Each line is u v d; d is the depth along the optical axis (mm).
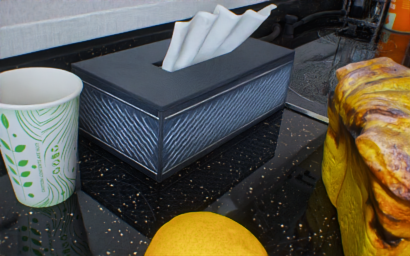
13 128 318
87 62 451
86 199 384
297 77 696
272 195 414
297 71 722
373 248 281
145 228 357
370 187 283
